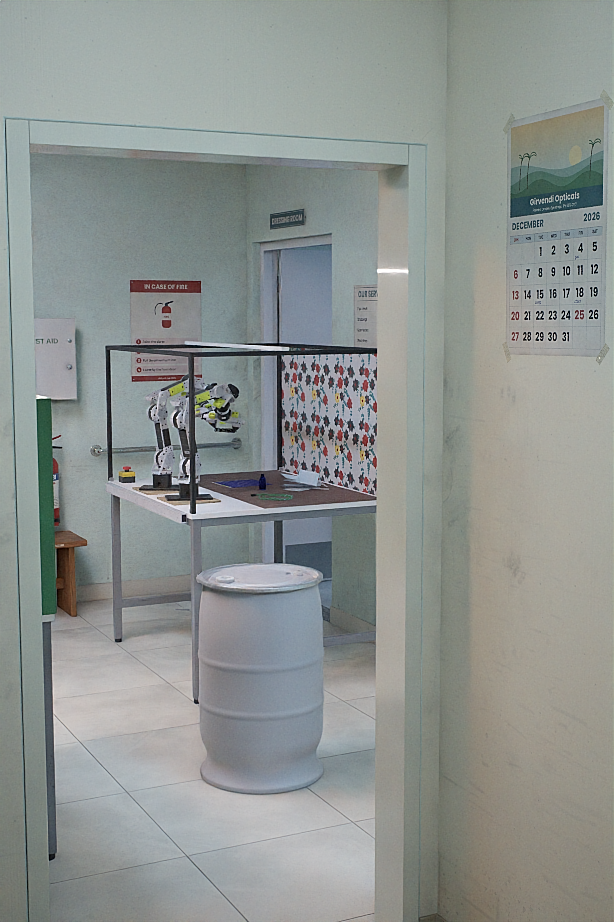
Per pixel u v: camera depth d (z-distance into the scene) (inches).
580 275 108.11
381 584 133.46
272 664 176.54
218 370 306.29
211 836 164.51
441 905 134.41
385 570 132.52
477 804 127.08
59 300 287.35
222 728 179.19
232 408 308.97
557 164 110.08
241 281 306.48
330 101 119.69
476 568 124.93
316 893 148.37
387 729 133.99
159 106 112.40
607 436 106.14
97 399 293.73
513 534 119.01
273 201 291.14
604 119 104.26
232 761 179.77
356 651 253.45
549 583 114.42
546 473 113.94
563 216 109.73
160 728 207.01
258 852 159.62
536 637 116.64
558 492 112.52
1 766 112.42
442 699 131.98
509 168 116.39
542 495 114.65
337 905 145.37
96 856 158.54
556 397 112.04
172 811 172.73
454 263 125.51
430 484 129.15
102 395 294.16
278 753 178.49
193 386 212.84
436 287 126.99
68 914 143.33
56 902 146.24
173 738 202.17
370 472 238.04
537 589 116.10
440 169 125.75
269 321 305.27
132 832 165.80
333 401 250.19
